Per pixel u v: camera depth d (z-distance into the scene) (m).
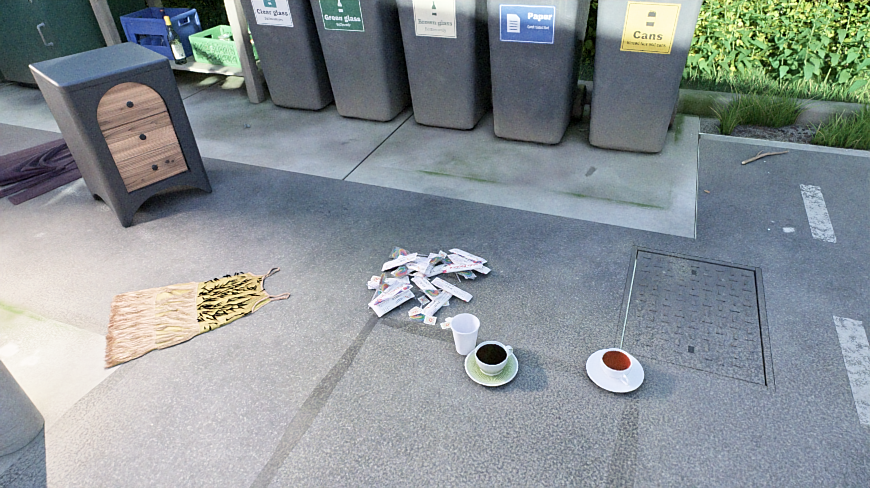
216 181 2.713
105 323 1.904
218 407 1.592
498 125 2.898
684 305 1.862
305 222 2.376
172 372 1.709
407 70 2.962
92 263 2.196
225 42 3.476
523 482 1.366
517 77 2.691
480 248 2.168
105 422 1.567
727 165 2.627
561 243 2.173
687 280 1.966
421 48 2.836
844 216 2.241
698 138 2.893
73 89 2.057
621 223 2.269
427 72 2.910
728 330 1.760
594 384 1.602
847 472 1.352
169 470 1.434
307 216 2.415
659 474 1.368
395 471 1.404
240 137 3.131
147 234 2.351
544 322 1.818
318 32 2.983
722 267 2.017
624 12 2.368
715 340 1.727
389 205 2.461
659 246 2.130
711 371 1.628
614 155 2.761
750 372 1.619
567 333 1.773
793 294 1.878
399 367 1.686
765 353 1.671
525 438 1.466
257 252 2.210
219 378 1.681
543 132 2.824
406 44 2.854
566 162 2.722
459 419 1.524
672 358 1.675
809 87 3.149
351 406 1.575
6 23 3.636
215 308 1.931
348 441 1.482
